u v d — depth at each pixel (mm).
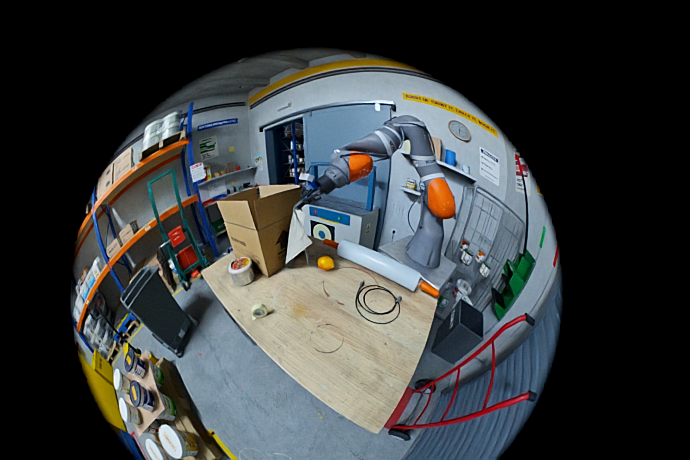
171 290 1910
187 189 1963
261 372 1238
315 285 679
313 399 1084
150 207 1513
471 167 687
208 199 2594
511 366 267
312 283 687
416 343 471
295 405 1048
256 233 563
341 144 1549
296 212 566
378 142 392
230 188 2862
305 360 460
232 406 992
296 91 984
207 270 797
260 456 700
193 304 1781
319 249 872
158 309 964
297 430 898
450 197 447
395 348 469
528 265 284
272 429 892
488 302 862
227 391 1082
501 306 587
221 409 953
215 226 2718
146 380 635
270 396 1092
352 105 947
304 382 412
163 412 537
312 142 1742
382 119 948
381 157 477
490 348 625
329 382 411
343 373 427
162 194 1609
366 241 1957
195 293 1926
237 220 593
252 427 884
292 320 562
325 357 465
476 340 816
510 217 477
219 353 1336
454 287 1641
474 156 538
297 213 563
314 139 1684
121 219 943
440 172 419
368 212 1630
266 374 1227
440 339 1168
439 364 1158
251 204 775
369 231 1892
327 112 1201
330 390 394
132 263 1612
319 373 431
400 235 1999
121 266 1341
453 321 1044
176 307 1210
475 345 837
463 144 536
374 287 662
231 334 1494
